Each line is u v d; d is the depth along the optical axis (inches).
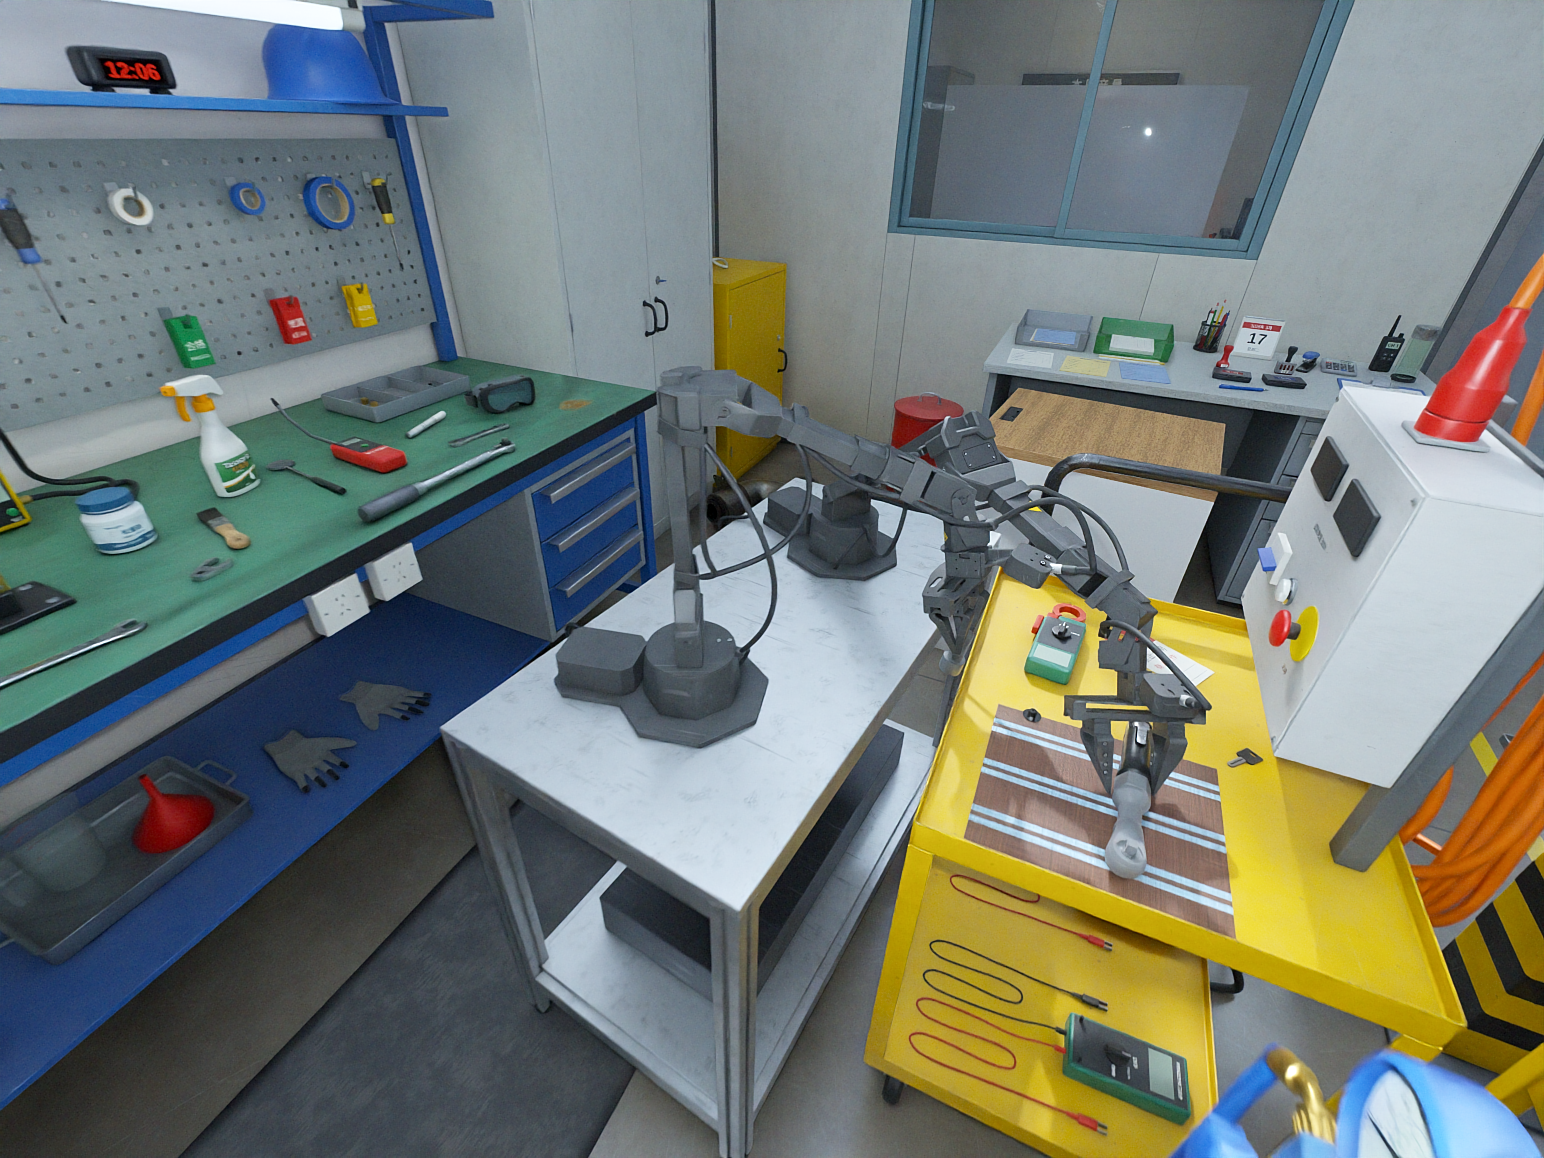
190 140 56.29
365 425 66.04
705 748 35.40
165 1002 52.14
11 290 49.15
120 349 55.49
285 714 68.52
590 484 72.00
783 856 31.25
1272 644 28.58
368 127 70.35
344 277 70.37
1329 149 91.21
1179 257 103.47
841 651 42.20
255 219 61.88
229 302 61.63
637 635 39.69
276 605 43.26
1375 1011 25.31
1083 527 29.78
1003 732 36.44
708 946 46.35
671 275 96.38
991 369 94.95
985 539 32.78
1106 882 29.24
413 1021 51.19
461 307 84.77
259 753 64.26
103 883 52.95
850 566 49.77
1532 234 92.62
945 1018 44.91
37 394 51.70
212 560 44.91
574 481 67.34
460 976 53.95
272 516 50.65
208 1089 47.54
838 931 51.53
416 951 55.51
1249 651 42.72
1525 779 28.19
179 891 52.69
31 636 38.54
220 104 50.87
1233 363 97.44
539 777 33.63
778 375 135.06
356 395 71.85
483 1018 51.46
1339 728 26.71
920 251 117.98
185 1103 46.84
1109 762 32.03
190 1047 49.66
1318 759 27.66
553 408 70.98
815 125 115.32
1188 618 45.49
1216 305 98.81
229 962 54.70
